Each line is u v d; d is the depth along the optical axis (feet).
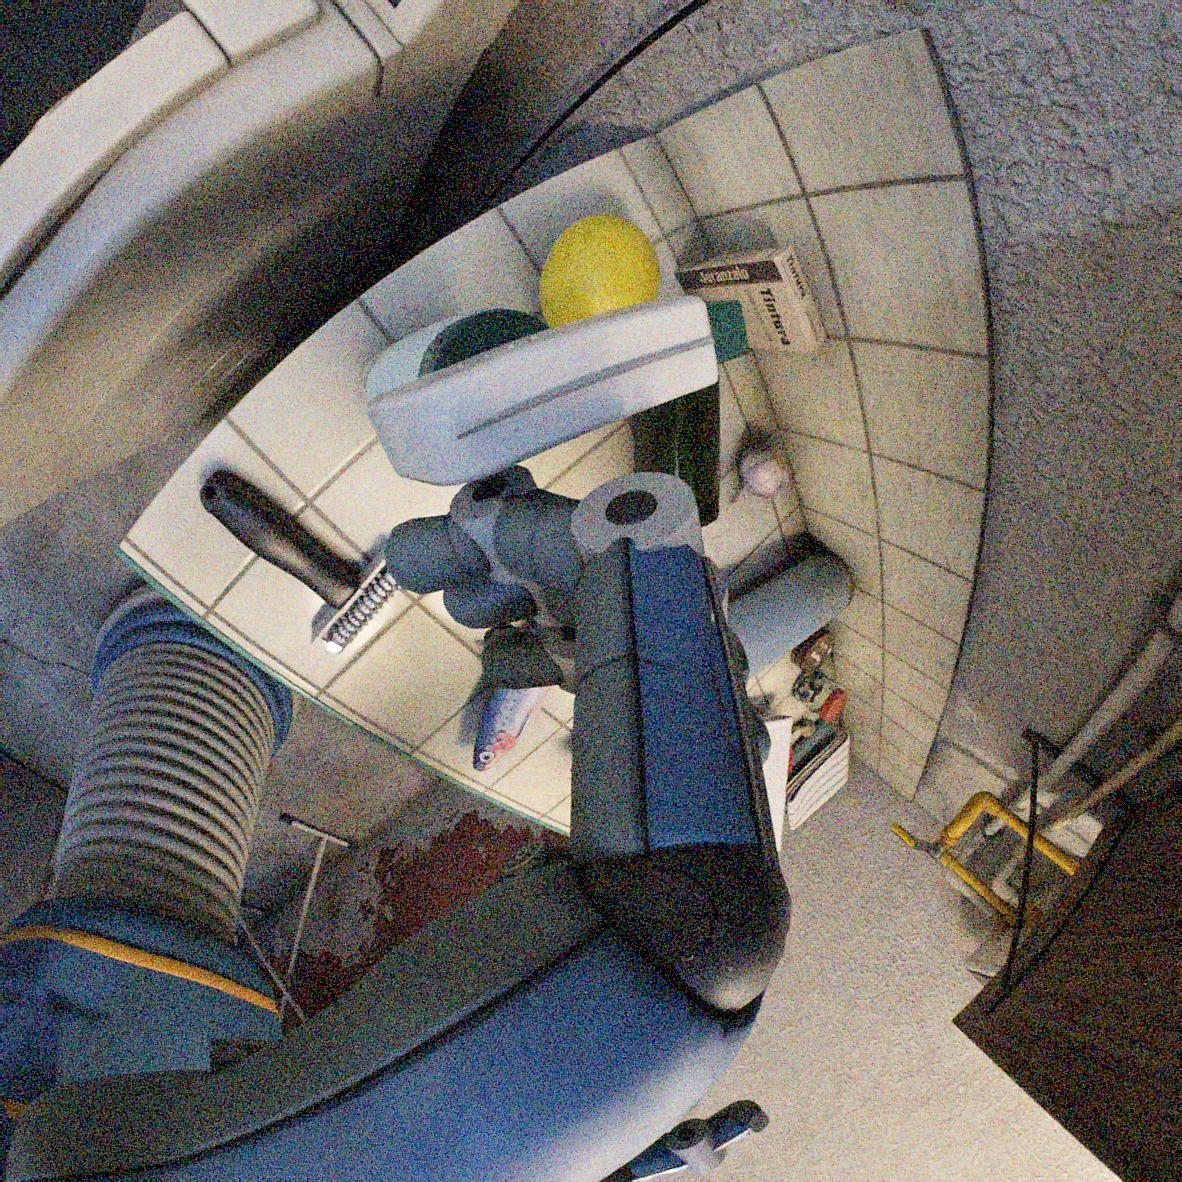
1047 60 0.176
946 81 0.317
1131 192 0.223
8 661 2.263
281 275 1.373
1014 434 0.727
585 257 0.744
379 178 1.140
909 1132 1.198
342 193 1.057
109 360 0.752
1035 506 0.781
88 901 0.974
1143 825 0.669
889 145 0.479
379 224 1.718
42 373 0.498
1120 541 0.599
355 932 4.280
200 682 2.459
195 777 1.968
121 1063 0.591
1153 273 0.273
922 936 2.101
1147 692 0.660
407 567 0.392
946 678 1.500
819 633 2.011
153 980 0.960
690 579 0.268
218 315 1.208
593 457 1.172
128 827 1.443
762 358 1.234
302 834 4.672
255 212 0.766
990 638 1.192
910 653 1.636
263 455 0.804
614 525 0.297
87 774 1.571
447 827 4.778
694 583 0.267
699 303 0.317
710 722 0.204
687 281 1.019
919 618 1.440
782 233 0.828
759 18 0.425
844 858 2.767
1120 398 0.454
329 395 0.821
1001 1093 1.059
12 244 0.285
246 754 2.509
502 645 0.534
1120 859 0.686
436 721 1.303
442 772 1.401
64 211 0.339
